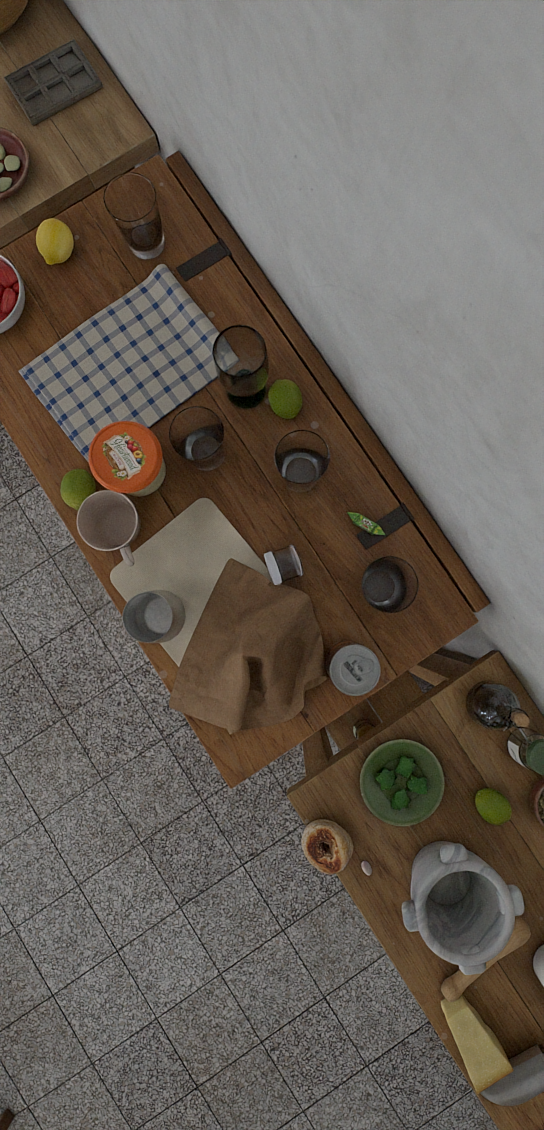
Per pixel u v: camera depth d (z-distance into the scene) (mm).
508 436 560
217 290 948
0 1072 1688
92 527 878
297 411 893
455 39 346
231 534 907
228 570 894
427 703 1001
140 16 779
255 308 945
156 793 1762
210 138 812
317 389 931
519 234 392
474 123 371
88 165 1034
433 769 977
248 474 918
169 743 1776
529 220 377
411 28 371
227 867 1741
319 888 1734
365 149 494
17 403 931
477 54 339
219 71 658
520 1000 955
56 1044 1695
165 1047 1694
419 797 978
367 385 833
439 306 535
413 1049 1691
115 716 1784
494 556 776
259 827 1752
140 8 762
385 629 895
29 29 1060
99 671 1798
